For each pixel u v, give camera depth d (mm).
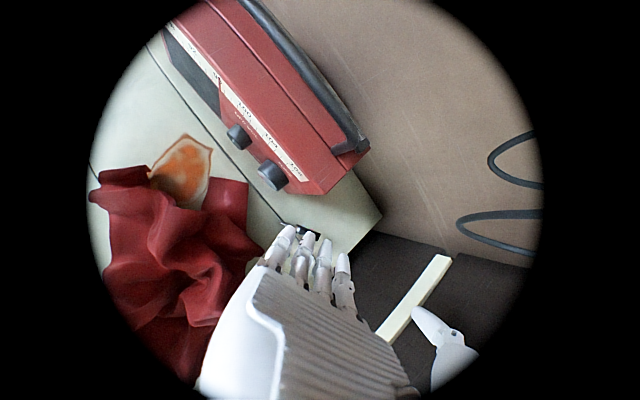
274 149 187
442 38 131
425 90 173
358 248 447
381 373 63
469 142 173
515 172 153
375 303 302
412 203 299
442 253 305
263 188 291
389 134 244
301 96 169
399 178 285
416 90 180
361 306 314
